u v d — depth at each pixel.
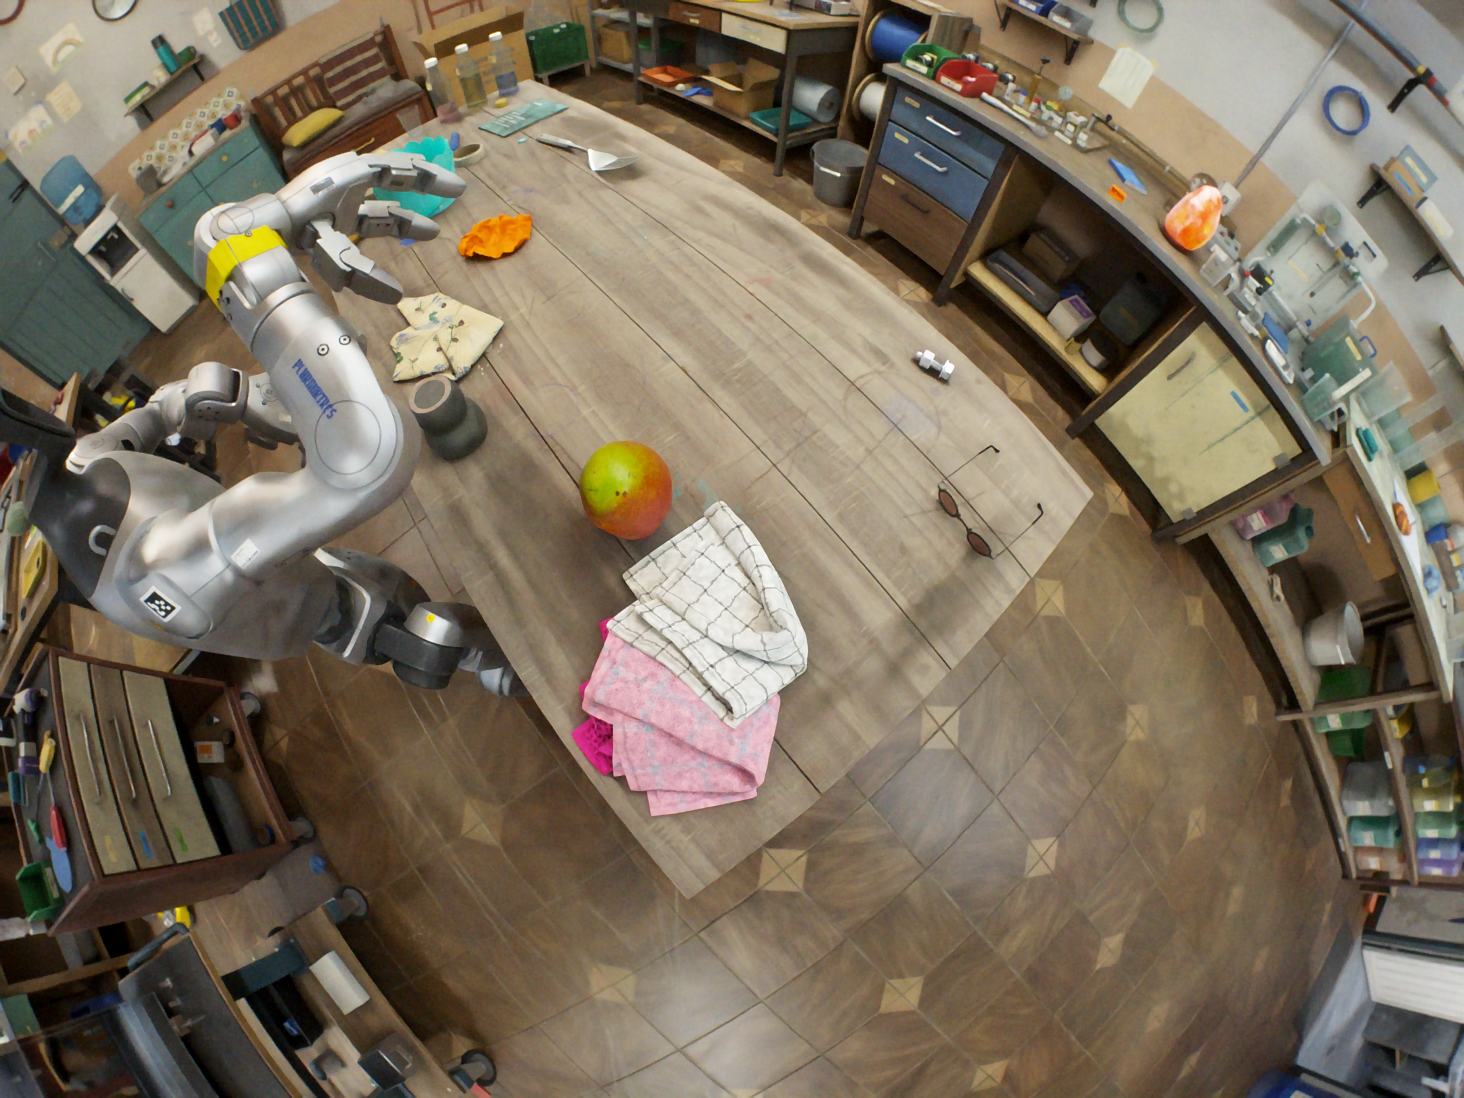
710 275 0.737
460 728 1.210
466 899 1.047
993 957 0.970
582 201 0.817
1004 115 1.008
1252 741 1.112
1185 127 0.783
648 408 0.649
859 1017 0.933
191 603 0.217
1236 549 1.164
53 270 1.006
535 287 0.732
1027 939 0.979
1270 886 0.873
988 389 0.671
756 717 0.481
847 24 1.319
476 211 0.821
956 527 0.595
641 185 0.832
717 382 0.663
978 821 1.121
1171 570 1.357
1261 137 0.568
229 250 0.184
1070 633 1.293
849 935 1.029
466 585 0.568
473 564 0.577
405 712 1.217
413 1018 0.888
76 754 0.426
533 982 0.971
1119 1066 0.720
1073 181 0.924
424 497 0.607
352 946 0.955
